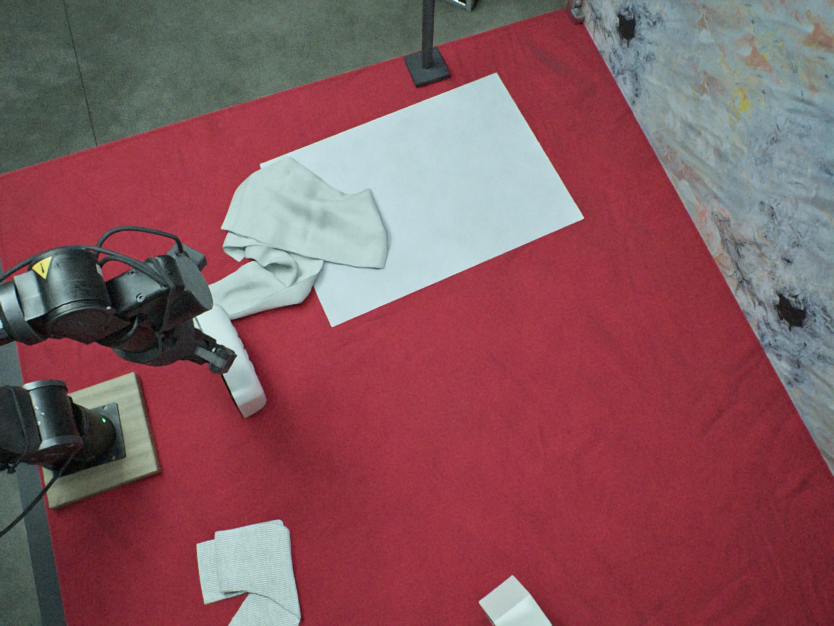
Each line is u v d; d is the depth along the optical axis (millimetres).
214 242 1024
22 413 750
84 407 851
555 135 1088
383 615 856
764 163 843
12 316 539
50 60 2108
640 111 1079
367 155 1074
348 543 884
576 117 1099
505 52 1140
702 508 901
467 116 1098
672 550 883
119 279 606
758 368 964
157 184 1056
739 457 923
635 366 964
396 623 854
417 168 1067
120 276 607
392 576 872
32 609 1597
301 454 921
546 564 877
